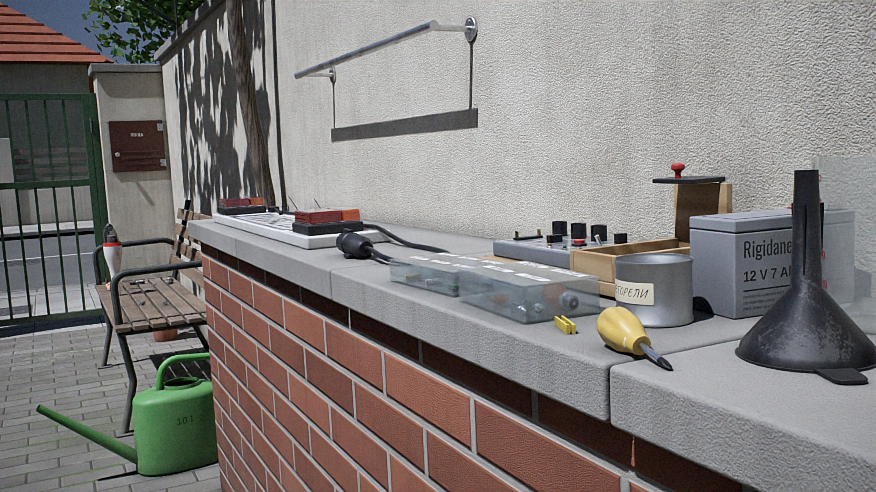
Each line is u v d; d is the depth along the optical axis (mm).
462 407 903
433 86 1659
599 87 1173
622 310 649
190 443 2617
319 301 1354
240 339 1978
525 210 1386
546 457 753
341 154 2206
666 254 774
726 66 955
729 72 952
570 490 722
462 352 824
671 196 1060
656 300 716
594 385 624
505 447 822
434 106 1664
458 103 1568
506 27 1385
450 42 1574
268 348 1720
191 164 4428
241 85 2650
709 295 767
